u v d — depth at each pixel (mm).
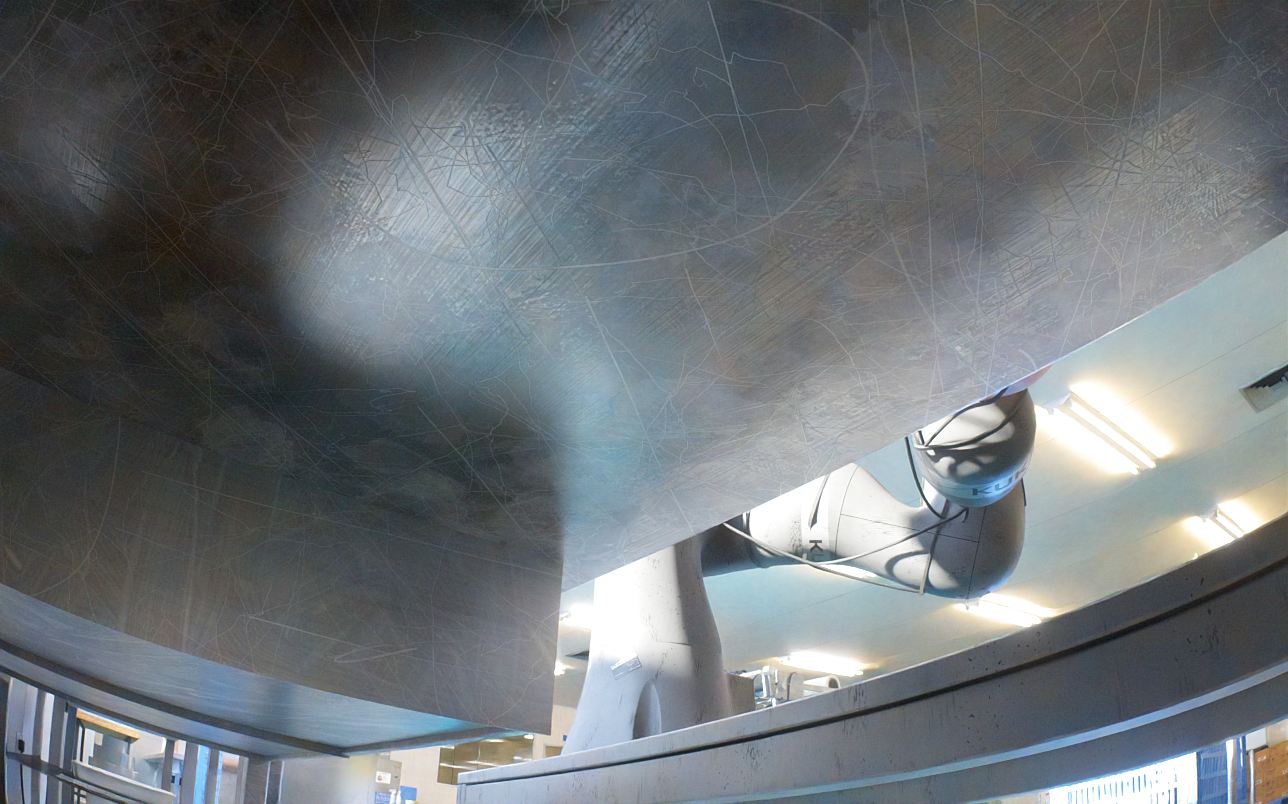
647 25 214
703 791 533
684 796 552
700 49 220
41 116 228
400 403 393
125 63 215
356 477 469
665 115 241
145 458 422
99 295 321
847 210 272
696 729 562
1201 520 5721
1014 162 247
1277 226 254
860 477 1033
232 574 429
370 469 458
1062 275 293
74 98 224
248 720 708
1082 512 5535
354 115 242
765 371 358
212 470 446
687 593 1004
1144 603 287
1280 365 3810
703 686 954
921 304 314
